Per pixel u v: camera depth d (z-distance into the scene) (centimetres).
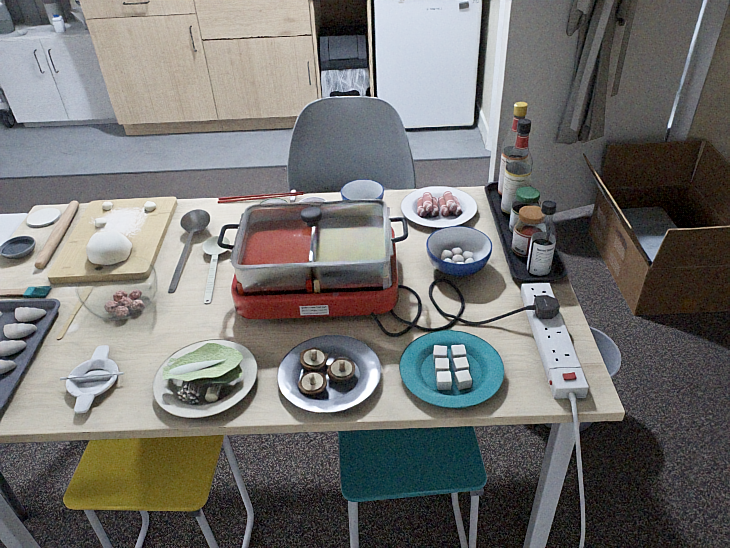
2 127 395.4
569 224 285.1
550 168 262.4
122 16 328.7
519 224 147.4
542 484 136.1
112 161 352.8
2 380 123.0
